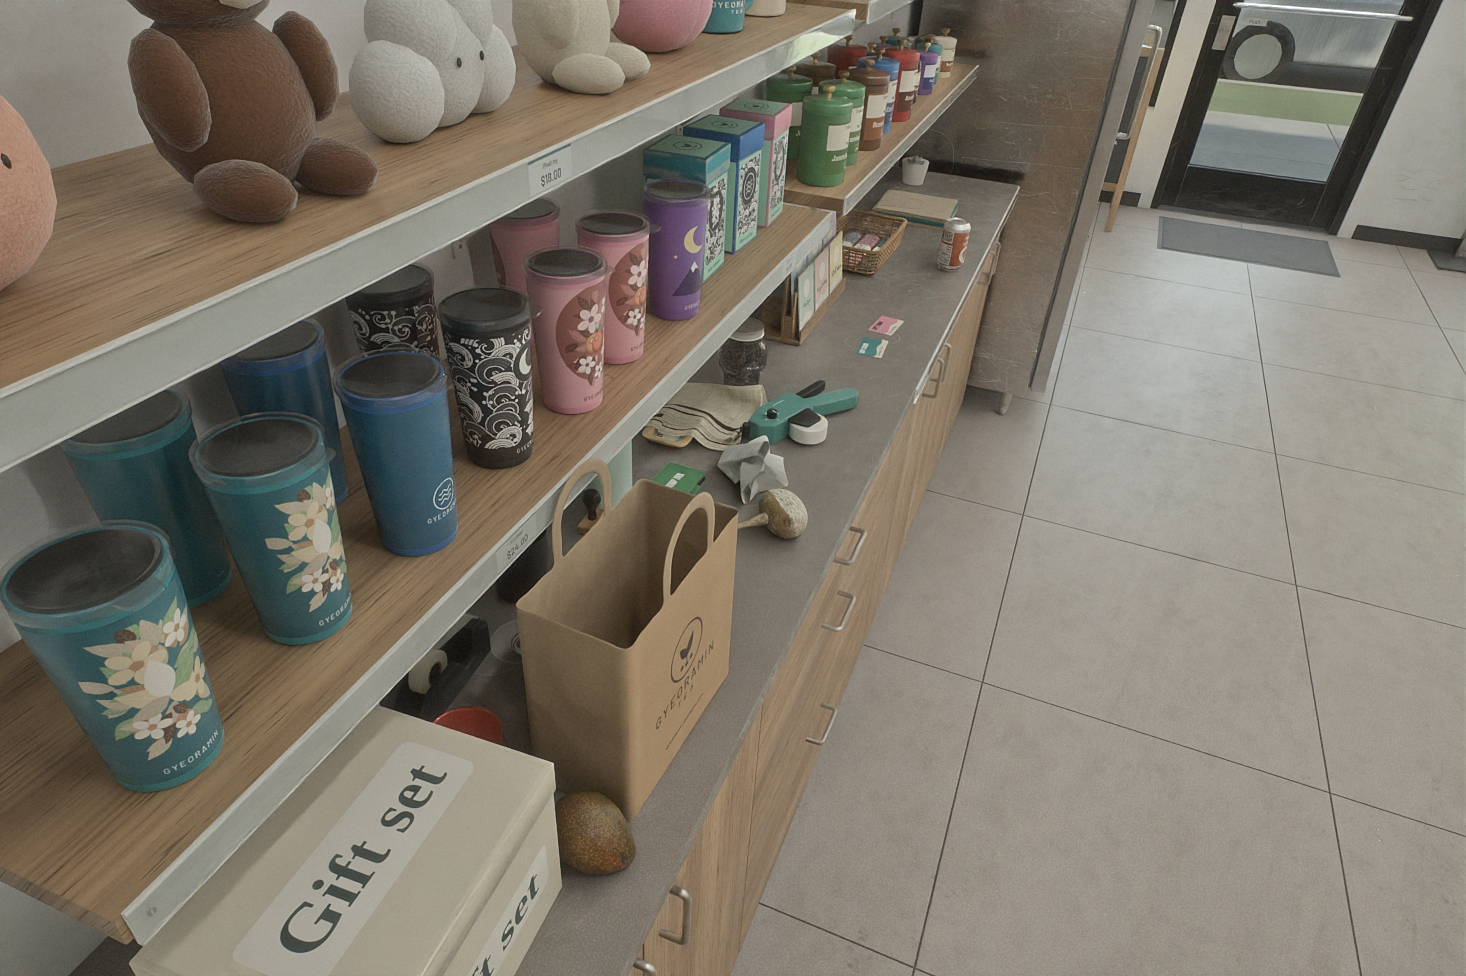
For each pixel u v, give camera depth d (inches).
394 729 33.40
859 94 70.69
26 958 31.59
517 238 42.09
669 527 43.07
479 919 29.56
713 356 74.67
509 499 35.24
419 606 30.22
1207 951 72.69
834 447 64.24
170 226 22.74
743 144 53.60
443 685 42.68
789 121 60.29
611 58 37.52
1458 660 100.84
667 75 39.64
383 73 27.60
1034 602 105.13
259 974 26.28
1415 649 101.91
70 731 25.64
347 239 22.45
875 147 77.72
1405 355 163.10
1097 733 89.91
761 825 61.70
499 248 42.71
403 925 27.57
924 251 96.28
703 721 43.81
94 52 26.11
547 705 37.39
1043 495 122.76
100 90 26.50
